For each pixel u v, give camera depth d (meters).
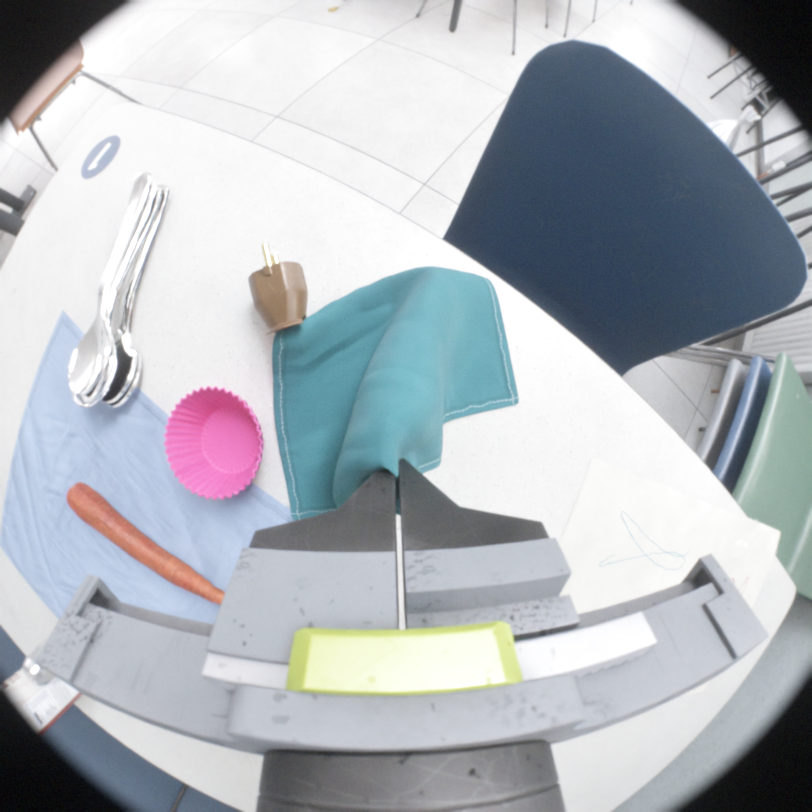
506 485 0.224
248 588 0.062
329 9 0.909
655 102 0.168
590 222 0.337
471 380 0.220
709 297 0.299
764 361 0.481
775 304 0.229
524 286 0.500
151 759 0.208
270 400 0.215
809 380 0.581
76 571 0.205
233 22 0.897
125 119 0.202
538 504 0.225
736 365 0.555
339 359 0.214
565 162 0.286
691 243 0.265
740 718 0.323
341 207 0.216
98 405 0.207
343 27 0.929
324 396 0.216
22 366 0.201
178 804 0.280
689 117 0.158
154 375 0.210
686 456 0.232
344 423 0.217
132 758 0.311
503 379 0.221
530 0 0.973
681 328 0.368
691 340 0.370
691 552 0.234
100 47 0.837
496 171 0.347
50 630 0.202
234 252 0.212
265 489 0.216
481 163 0.347
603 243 0.350
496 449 0.223
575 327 0.507
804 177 0.686
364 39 0.936
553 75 0.202
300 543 0.077
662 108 0.168
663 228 0.277
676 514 0.232
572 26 0.986
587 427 0.226
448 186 0.961
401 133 0.951
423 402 0.133
